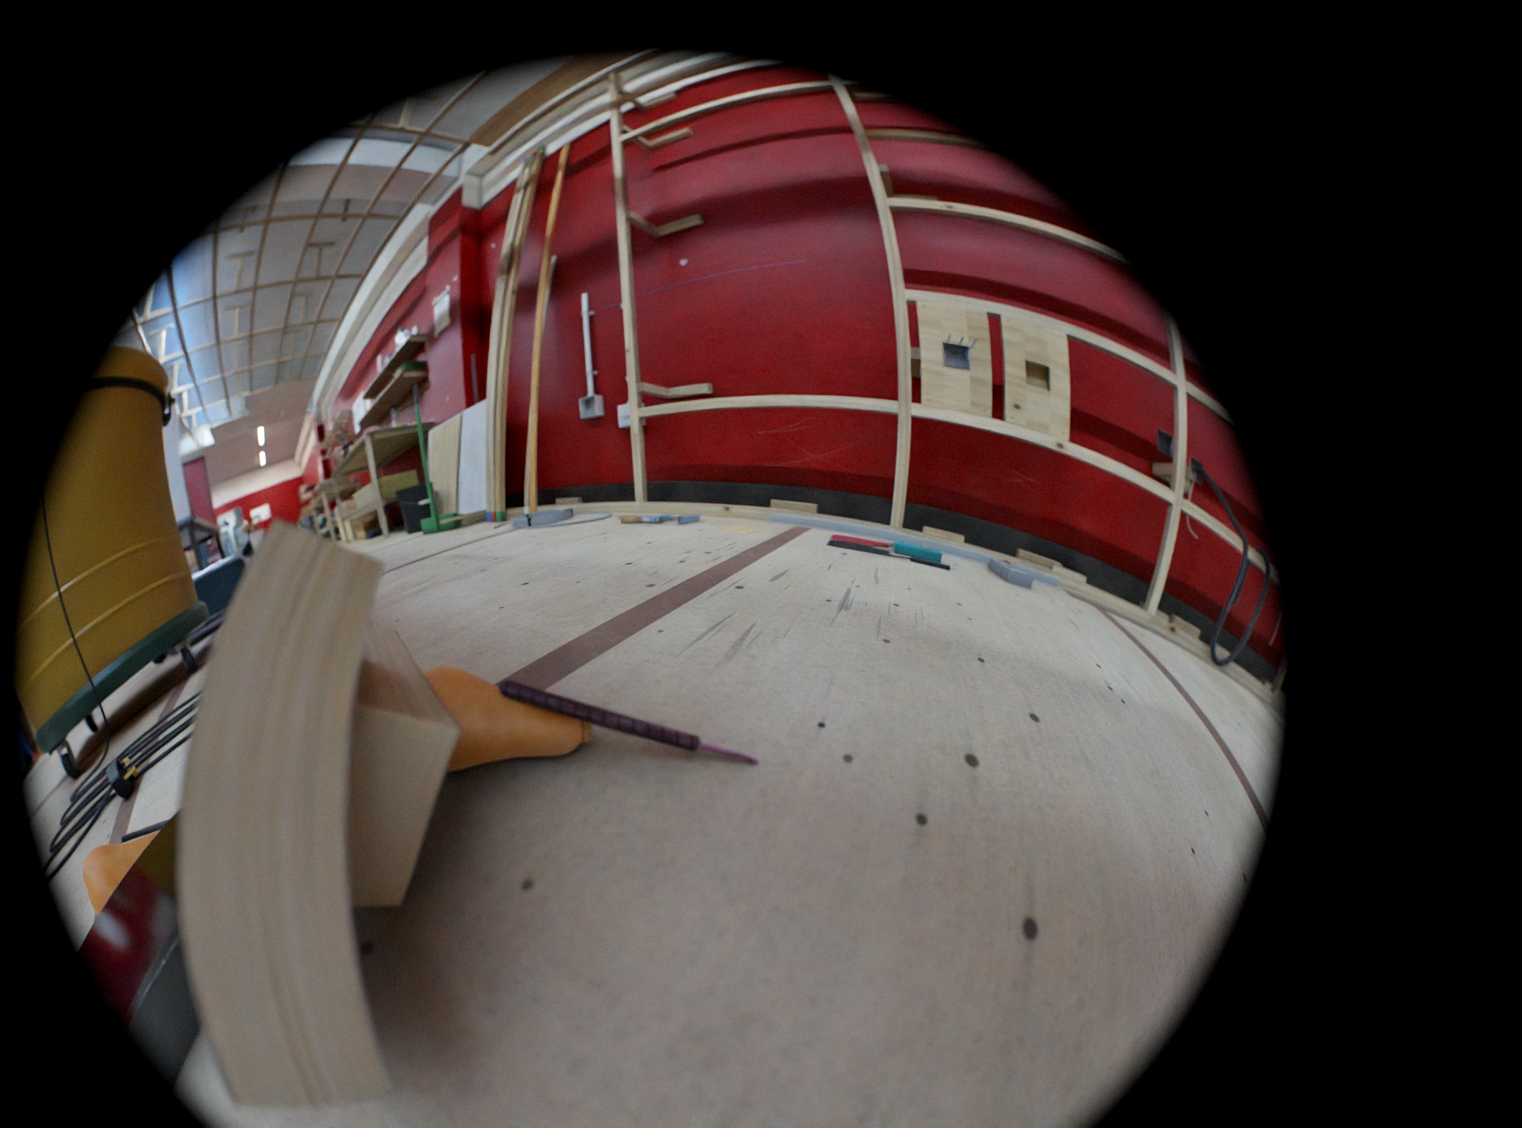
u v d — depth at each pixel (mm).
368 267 1154
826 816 176
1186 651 269
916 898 125
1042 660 290
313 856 61
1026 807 147
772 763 214
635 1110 67
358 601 96
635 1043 91
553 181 663
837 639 349
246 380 1900
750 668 310
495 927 133
